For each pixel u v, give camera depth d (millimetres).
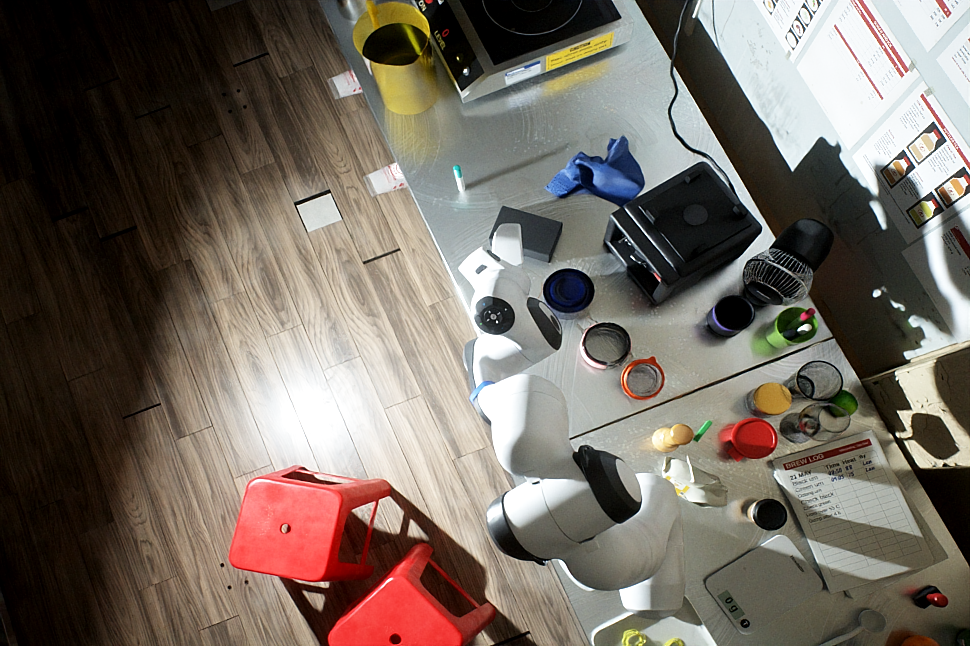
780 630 1649
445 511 2522
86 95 2923
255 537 2098
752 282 1652
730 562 1684
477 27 1875
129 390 2668
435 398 2603
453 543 2499
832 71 1555
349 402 2616
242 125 2860
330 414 2611
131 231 2794
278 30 2936
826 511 1671
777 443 1732
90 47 2967
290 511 2108
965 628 1629
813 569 1655
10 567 2563
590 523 1075
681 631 1656
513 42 1861
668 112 1910
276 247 2750
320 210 2775
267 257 2744
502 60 1852
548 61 1885
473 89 1882
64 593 2535
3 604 2395
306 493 2115
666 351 1790
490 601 2455
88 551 2560
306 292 2708
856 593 1637
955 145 1319
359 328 2670
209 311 2714
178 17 2973
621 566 1110
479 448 2559
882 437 1722
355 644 2025
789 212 2006
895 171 1507
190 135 2863
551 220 1809
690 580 1680
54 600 2532
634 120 1916
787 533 1690
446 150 1928
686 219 1634
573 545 1112
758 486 1714
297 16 2945
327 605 2480
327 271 2720
